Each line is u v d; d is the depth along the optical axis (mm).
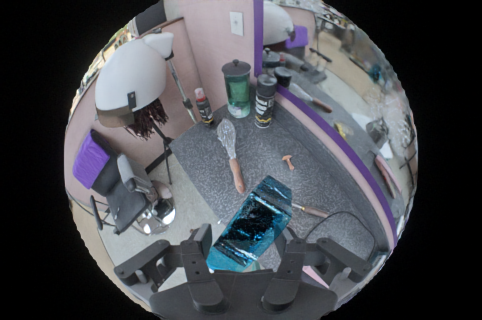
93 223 1185
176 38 661
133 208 844
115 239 1148
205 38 600
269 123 621
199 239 98
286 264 59
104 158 701
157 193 1361
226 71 440
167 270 73
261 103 501
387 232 312
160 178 1451
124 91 366
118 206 841
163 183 1429
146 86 433
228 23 407
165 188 1393
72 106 1278
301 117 520
